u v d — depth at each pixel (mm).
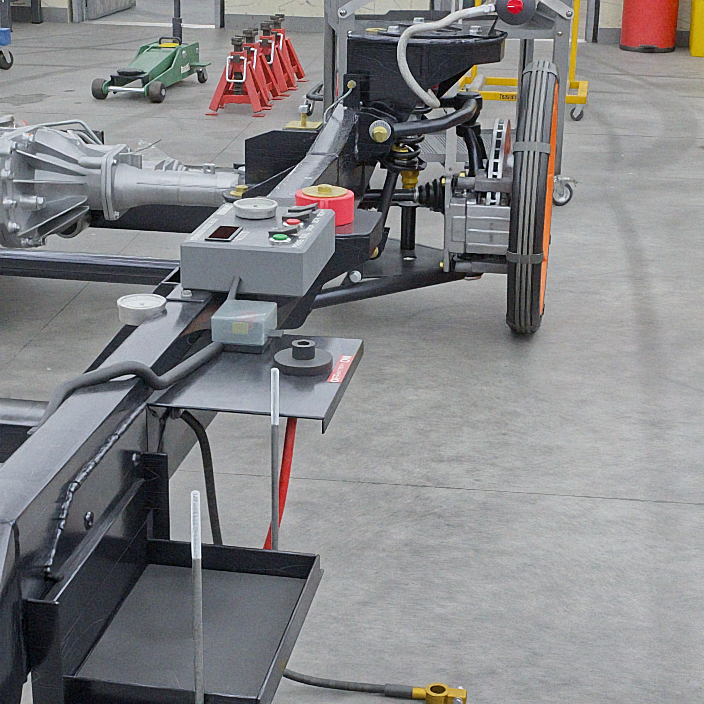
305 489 2392
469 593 2069
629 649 1932
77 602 1360
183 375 1622
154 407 1593
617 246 3878
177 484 2402
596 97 6170
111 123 5422
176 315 1752
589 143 5214
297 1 8063
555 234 3986
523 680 1856
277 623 1461
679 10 7735
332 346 1748
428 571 2130
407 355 3025
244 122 5487
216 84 6326
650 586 2098
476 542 2221
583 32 8311
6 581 1154
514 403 2776
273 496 1542
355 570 2129
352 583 2091
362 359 2997
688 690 1841
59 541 1326
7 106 5725
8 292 3395
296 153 2847
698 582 2112
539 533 2253
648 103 6048
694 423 2695
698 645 1945
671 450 2572
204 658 1396
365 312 3297
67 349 3025
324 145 2701
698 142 5266
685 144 5226
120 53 7184
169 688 1296
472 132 3073
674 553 2197
